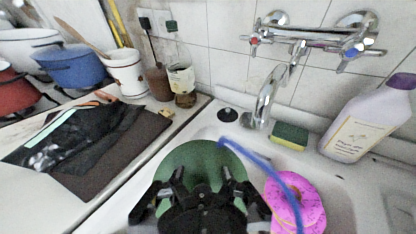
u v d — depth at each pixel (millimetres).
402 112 285
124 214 336
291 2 334
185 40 545
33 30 869
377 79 335
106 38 707
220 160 253
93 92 674
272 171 82
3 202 354
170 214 140
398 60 307
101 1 668
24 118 594
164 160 251
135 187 364
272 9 357
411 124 354
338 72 250
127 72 554
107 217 322
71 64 641
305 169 407
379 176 375
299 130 443
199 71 596
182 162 245
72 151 431
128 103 608
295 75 414
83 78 686
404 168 390
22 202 351
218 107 582
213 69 553
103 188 358
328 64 361
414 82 258
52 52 635
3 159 370
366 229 301
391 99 280
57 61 619
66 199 348
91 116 456
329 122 426
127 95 614
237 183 203
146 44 673
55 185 373
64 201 345
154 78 527
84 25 747
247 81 505
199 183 237
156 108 579
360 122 318
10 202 353
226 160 255
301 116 460
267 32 301
